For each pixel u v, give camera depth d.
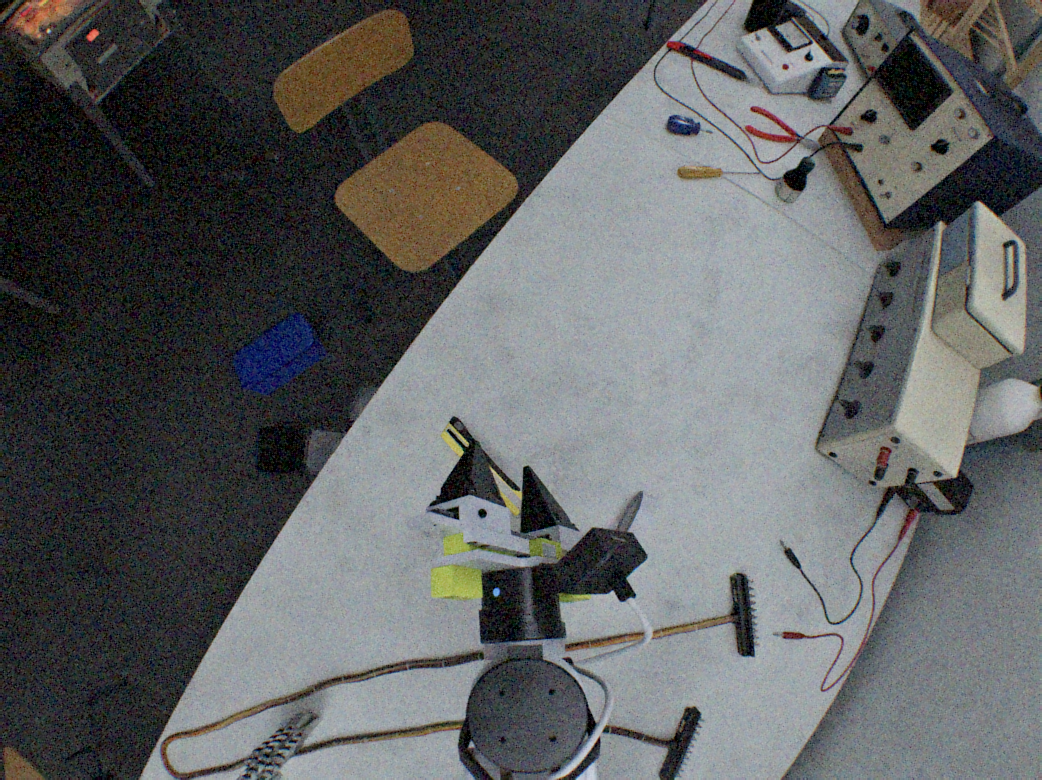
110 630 1.272
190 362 1.562
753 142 0.731
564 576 0.281
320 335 1.590
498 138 1.821
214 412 1.513
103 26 1.090
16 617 1.232
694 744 0.487
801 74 0.716
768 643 0.522
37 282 1.679
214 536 1.397
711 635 0.528
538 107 1.872
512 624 0.293
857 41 0.802
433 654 0.522
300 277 1.651
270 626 0.524
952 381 0.439
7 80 1.952
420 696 0.507
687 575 0.549
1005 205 0.577
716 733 0.490
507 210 1.723
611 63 1.964
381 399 0.606
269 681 0.503
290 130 1.857
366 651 0.521
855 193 0.688
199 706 0.484
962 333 0.419
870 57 0.771
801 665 0.511
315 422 1.509
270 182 1.776
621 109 0.743
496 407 0.605
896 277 0.576
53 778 1.014
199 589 1.344
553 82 1.919
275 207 1.740
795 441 0.593
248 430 1.498
